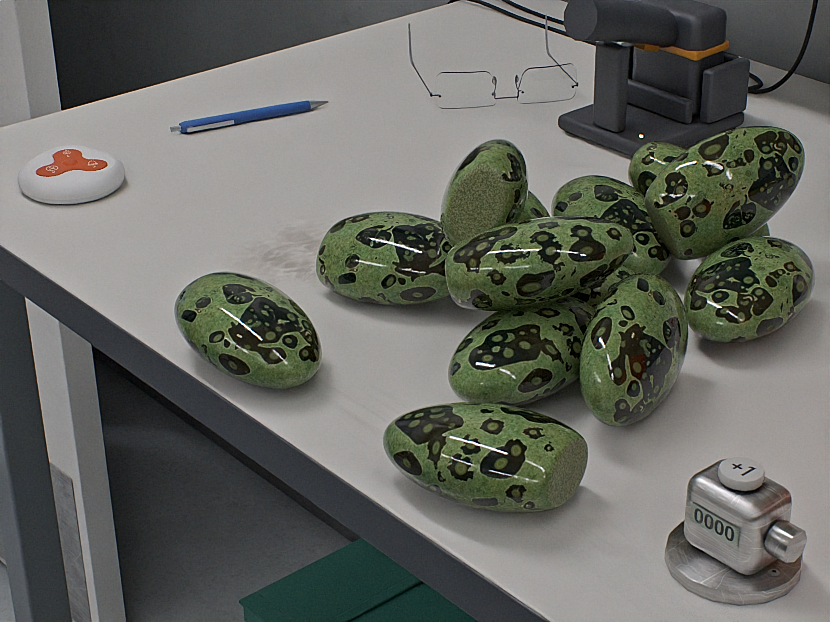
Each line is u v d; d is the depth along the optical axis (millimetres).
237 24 2144
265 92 1410
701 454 897
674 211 1029
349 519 886
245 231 1161
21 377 1377
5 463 1402
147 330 1032
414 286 1023
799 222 1161
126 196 1218
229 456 2535
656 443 908
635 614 776
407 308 1054
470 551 821
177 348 1011
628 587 794
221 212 1190
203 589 2241
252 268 1108
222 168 1263
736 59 1291
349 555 1577
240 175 1250
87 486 2002
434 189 1222
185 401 996
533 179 1236
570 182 1119
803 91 1393
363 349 1007
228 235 1155
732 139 1033
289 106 1357
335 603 1512
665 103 1294
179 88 1422
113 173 1215
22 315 1356
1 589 2248
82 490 1999
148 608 2206
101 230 1165
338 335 1023
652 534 832
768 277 987
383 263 1028
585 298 983
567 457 824
